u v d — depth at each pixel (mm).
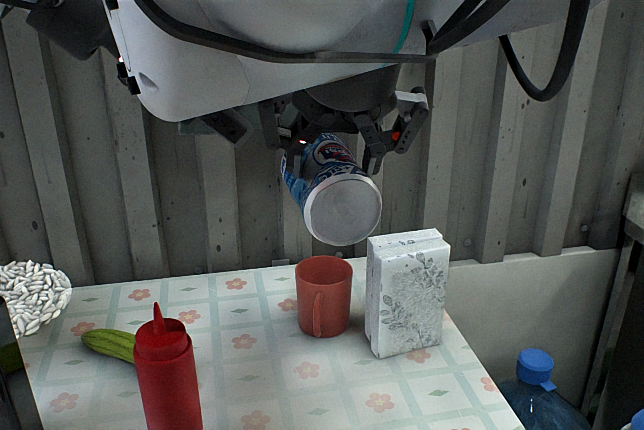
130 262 985
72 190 901
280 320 851
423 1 201
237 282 944
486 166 1041
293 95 453
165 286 933
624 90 1028
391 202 1038
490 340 1199
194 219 975
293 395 712
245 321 849
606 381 1332
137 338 532
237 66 188
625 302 1164
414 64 939
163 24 159
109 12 211
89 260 964
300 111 463
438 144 984
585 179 1103
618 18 976
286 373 748
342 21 159
